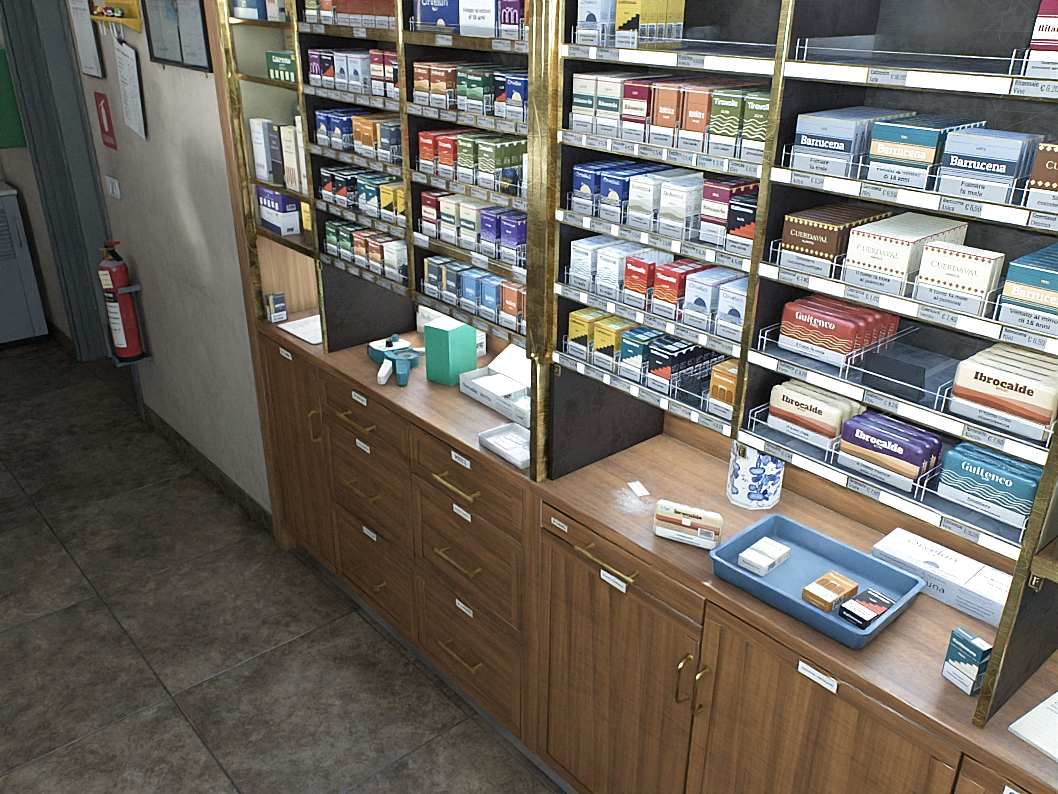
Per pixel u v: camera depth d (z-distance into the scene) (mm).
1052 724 1331
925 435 1353
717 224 1498
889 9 1380
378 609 2767
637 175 1621
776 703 1594
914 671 1438
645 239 1567
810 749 1562
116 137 3451
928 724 1358
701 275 1549
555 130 1654
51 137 4396
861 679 1430
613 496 1916
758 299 1435
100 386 4556
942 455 1460
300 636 2841
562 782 2302
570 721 2119
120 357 3795
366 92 2164
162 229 3349
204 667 2707
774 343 1503
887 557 1655
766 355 1436
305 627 2877
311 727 2493
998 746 1300
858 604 1549
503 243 1904
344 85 2206
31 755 2400
